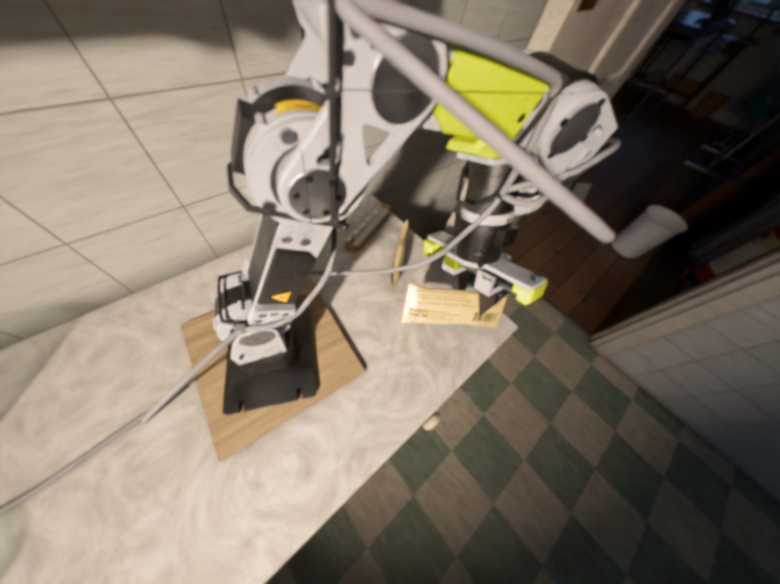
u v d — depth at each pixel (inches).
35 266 13.69
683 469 44.64
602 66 24.66
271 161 5.57
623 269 70.31
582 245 73.71
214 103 13.64
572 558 36.58
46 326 16.15
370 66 4.42
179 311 17.09
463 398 46.79
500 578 34.62
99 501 11.81
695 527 40.29
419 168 29.71
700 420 46.70
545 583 34.87
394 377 16.40
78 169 12.15
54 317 16.08
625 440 46.13
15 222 12.07
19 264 13.22
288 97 5.48
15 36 8.89
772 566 38.77
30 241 12.87
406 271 21.16
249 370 14.21
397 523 36.42
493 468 41.41
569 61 20.30
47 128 10.73
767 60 125.40
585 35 19.10
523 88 6.03
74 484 12.02
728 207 71.04
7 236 12.23
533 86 6.08
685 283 70.15
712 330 39.36
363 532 35.50
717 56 135.01
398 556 34.62
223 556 11.34
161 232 16.56
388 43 3.40
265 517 12.17
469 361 17.57
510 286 11.62
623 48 26.34
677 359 44.79
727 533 40.36
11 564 10.53
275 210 6.63
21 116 10.11
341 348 16.62
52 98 10.28
